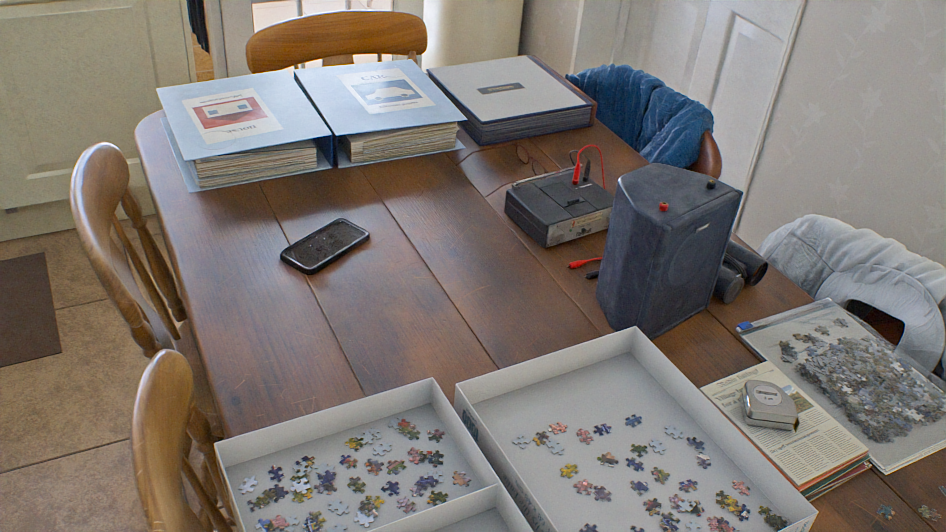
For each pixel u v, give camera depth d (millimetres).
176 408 1079
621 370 1252
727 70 2569
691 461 1119
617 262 1279
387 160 1703
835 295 1462
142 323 1261
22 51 2284
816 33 1998
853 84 1932
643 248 1209
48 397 2130
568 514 1036
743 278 1415
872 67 1876
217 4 3058
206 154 1536
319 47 2090
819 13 1977
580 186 1568
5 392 2133
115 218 1504
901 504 1087
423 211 1564
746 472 1106
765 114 2197
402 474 1068
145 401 990
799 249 1520
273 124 1639
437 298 1362
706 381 1250
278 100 1722
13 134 2403
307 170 1647
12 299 2412
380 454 1089
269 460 1070
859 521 1061
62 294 2455
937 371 1311
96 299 2448
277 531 987
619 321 1306
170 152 1671
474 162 1725
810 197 2125
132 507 1886
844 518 1063
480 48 3110
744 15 2448
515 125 1795
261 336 1259
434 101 1780
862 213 1987
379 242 1475
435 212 1564
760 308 1401
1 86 2316
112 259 1400
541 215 1479
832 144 2025
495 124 1769
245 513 1004
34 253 2601
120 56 2408
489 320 1327
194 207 1521
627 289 1266
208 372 1198
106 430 2059
